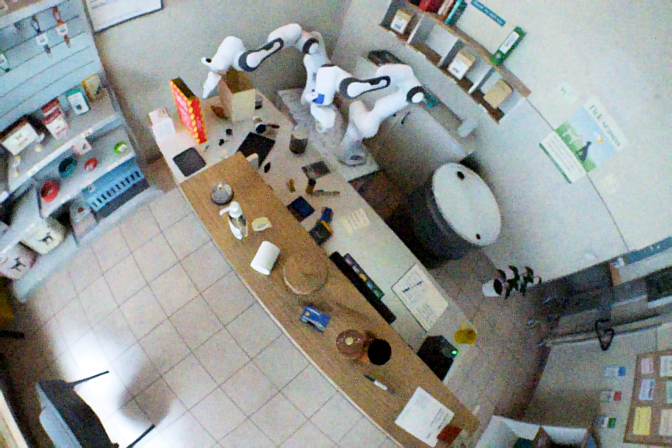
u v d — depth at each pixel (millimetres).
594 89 955
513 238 2088
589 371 1531
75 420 512
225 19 1260
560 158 1401
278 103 1772
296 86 2445
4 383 616
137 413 1078
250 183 836
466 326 1242
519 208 1890
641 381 926
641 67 623
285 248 783
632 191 1032
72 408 549
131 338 1277
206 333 1480
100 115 918
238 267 713
